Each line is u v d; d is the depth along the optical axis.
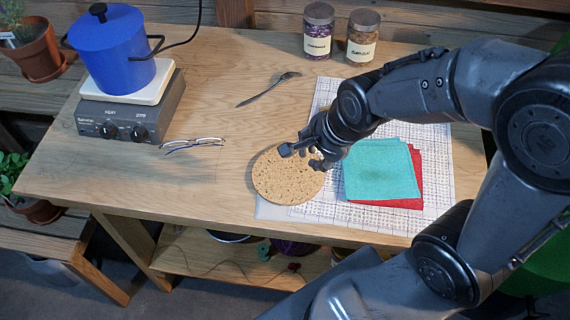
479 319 1.416
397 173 0.794
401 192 0.762
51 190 0.803
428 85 0.333
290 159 0.822
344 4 1.094
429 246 0.428
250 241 1.356
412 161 0.815
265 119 0.905
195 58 1.036
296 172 0.802
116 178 0.818
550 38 1.061
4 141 1.750
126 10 0.776
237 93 0.956
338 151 0.559
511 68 0.270
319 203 0.772
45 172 0.831
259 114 0.915
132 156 0.851
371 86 0.428
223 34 1.093
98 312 1.490
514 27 1.056
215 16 1.194
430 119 0.361
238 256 1.325
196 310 1.494
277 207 0.771
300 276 1.281
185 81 0.985
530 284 1.053
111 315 1.483
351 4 1.090
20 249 1.133
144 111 0.833
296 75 0.966
